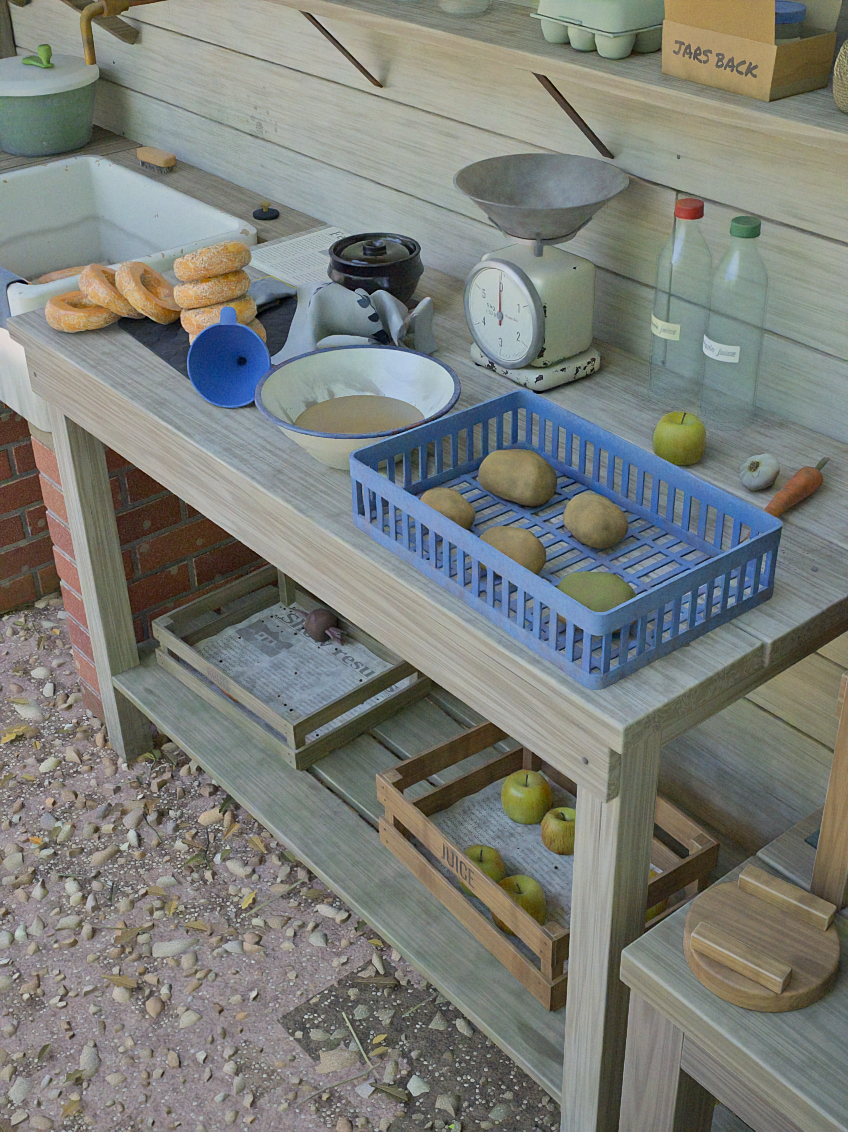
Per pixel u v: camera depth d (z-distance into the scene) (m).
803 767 2.091
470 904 1.967
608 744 1.369
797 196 1.726
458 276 2.299
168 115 2.831
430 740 2.348
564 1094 1.758
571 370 1.941
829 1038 1.354
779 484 1.720
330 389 1.868
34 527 2.990
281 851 2.410
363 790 2.249
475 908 1.961
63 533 2.485
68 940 2.261
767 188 1.756
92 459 2.295
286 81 2.474
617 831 1.459
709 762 2.258
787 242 1.764
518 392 1.746
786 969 1.365
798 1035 1.358
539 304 1.862
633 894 1.539
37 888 2.358
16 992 2.187
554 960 1.822
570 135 1.986
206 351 1.930
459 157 2.190
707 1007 1.388
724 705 1.516
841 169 1.664
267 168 2.622
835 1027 1.365
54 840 2.468
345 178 2.442
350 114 2.366
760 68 1.525
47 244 2.820
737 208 1.818
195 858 2.406
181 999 2.168
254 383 1.934
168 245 2.677
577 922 1.584
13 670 2.855
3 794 2.569
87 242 2.875
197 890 2.361
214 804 2.538
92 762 2.638
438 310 2.187
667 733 1.461
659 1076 1.516
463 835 2.149
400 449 1.664
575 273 1.886
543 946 1.821
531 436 1.773
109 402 2.003
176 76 2.754
